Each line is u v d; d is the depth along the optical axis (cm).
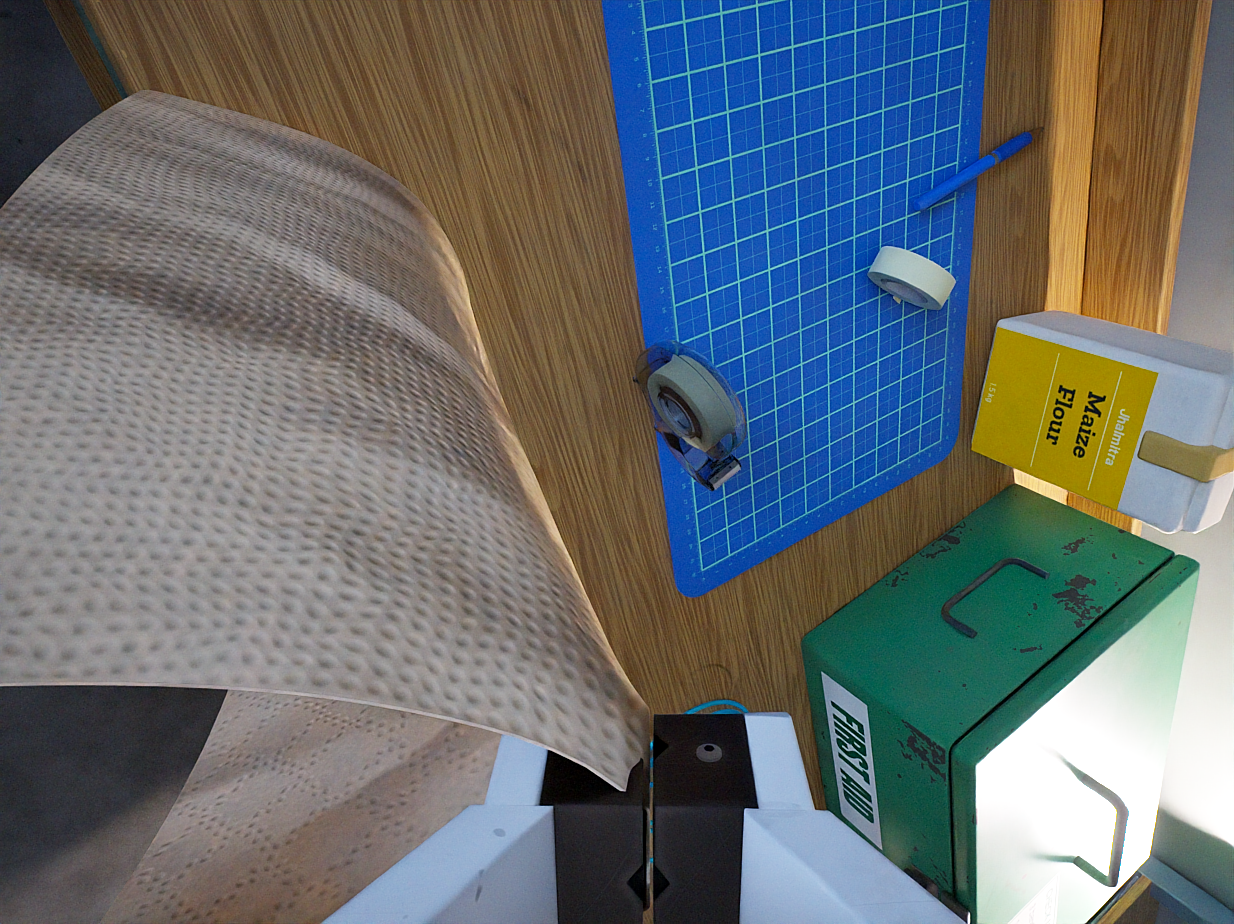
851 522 73.8
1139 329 71.5
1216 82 66.2
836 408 66.9
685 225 53.1
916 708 67.5
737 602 69.4
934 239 66.0
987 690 67.4
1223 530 83.4
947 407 74.8
